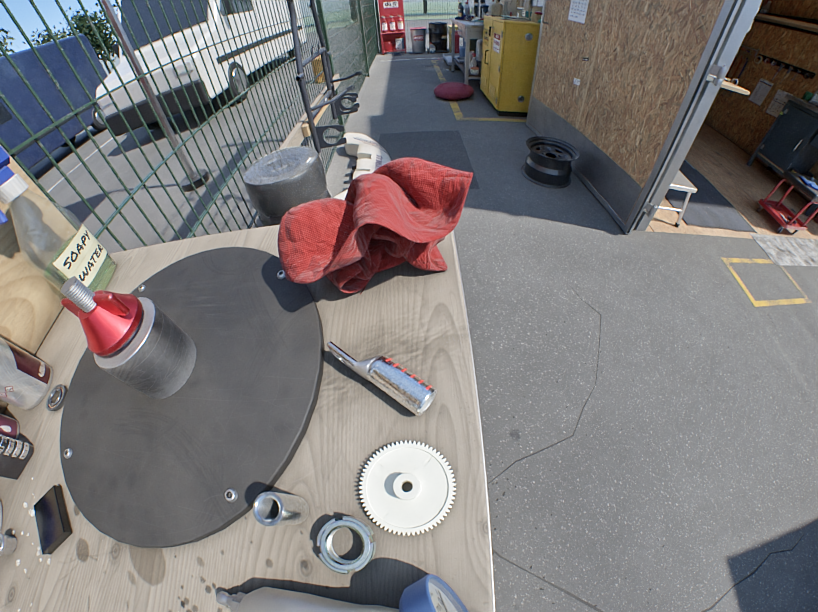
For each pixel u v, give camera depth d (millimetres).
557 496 852
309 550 169
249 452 202
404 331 269
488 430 1014
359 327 274
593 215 1674
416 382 216
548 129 2144
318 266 242
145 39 2910
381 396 235
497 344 1212
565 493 854
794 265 1346
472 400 228
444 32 4768
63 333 296
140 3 2691
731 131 2635
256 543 170
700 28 709
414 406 210
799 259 1377
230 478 190
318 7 1580
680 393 993
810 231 1572
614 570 677
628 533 737
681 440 884
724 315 1182
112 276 355
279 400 226
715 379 999
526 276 1412
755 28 1877
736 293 1256
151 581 146
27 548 144
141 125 3237
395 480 185
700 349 1093
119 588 139
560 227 1613
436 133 2421
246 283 304
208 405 225
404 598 123
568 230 1596
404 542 171
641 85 1117
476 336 1241
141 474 187
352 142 2144
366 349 261
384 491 189
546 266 1443
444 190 264
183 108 3175
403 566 162
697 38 739
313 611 126
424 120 2628
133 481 183
